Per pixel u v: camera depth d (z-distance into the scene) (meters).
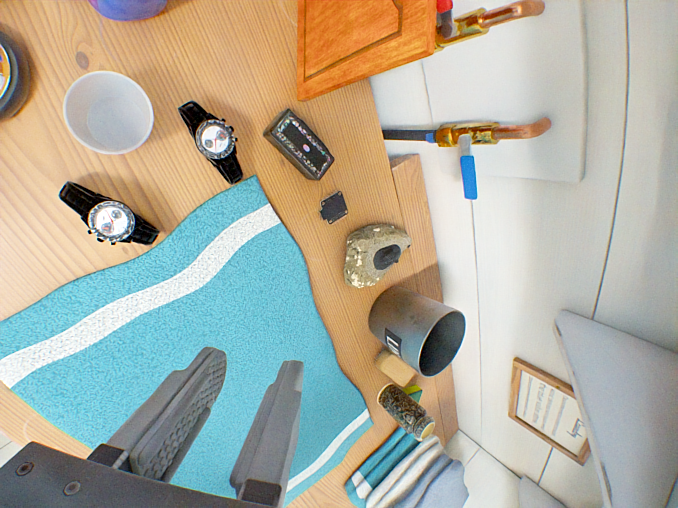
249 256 0.364
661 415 0.246
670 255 0.257
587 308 0.375
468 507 0.767
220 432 0.412
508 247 0.441
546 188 0.345
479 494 0.784
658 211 0.250
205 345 0.362
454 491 0.609
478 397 0.752
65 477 0.066
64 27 0.207
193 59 0.273
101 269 0.281
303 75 0.323
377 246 0.432
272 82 0.323
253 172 0.341
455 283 0.594
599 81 0.240
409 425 0.538
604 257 0.324
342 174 0.411
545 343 0.472
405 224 0.513
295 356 0.451
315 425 0.524
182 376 0.125
